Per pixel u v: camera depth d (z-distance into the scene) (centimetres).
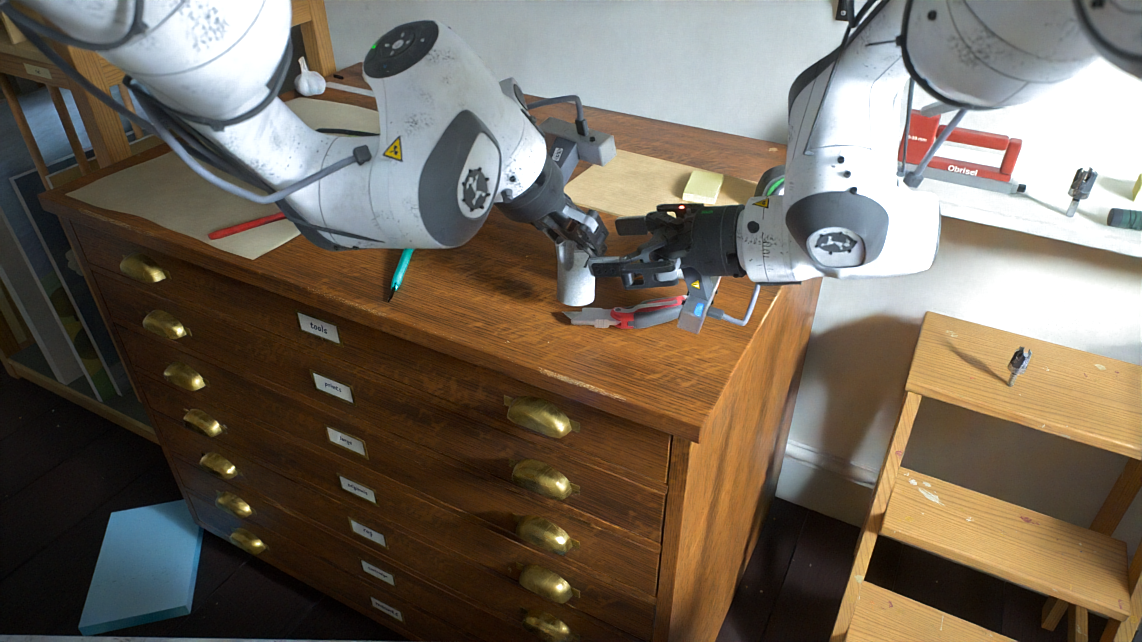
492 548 114.8
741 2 132.8
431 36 61.1
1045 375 125.8
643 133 142.7
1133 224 104.6
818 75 69.4
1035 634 157.4
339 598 151.7
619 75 150.7
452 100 61.9
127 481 189.6
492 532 112.6
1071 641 137.5
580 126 80.2
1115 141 117.5
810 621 159.5
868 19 62.4
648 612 104.4
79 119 180.6
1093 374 126.0
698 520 101.0
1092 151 119.7
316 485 131.3
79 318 190.4
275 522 147.3
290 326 109.4
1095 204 111.9
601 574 105.0
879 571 169.5
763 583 166.9
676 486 88.7
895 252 71.0
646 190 122.8
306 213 65.0
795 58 133.4
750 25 134.1
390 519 125.1
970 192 114.8
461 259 106.5
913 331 149.4
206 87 44.8
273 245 109.1
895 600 139.7
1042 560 121.7
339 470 124.6
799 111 70.2
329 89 161.0
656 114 151.3
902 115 130.0
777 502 185.1
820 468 176.1
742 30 135.1
